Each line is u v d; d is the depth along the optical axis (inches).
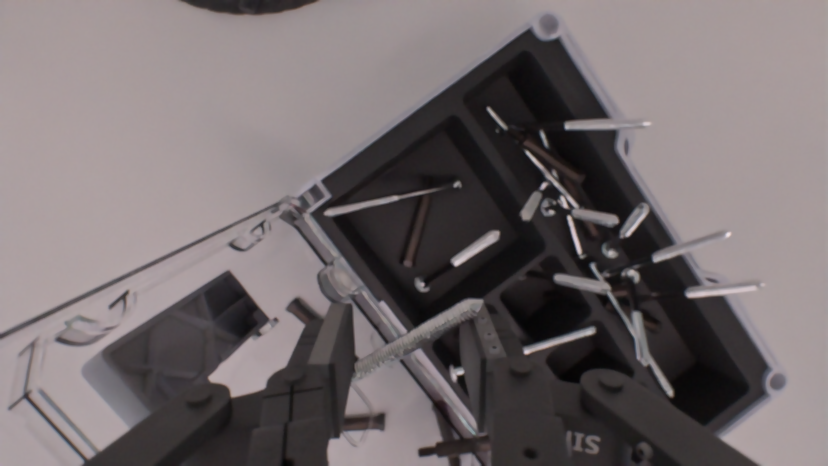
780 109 12.95
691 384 12.74
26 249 11.33
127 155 11.35
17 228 11.27
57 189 11.27
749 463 2.82
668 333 13.10
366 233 11.97
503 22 11.95
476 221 12.23
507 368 3.89
